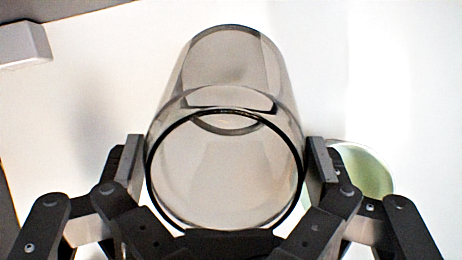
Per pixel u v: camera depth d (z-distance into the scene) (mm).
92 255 490
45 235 157
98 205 170
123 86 474
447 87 462
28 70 477
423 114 465
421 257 155
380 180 394
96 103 477
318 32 462
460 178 469
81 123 479
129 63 472
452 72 461
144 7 467
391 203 177
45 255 150
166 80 472
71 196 486
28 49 439
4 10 404
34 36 444
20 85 478
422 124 466
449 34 458
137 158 199
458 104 463
